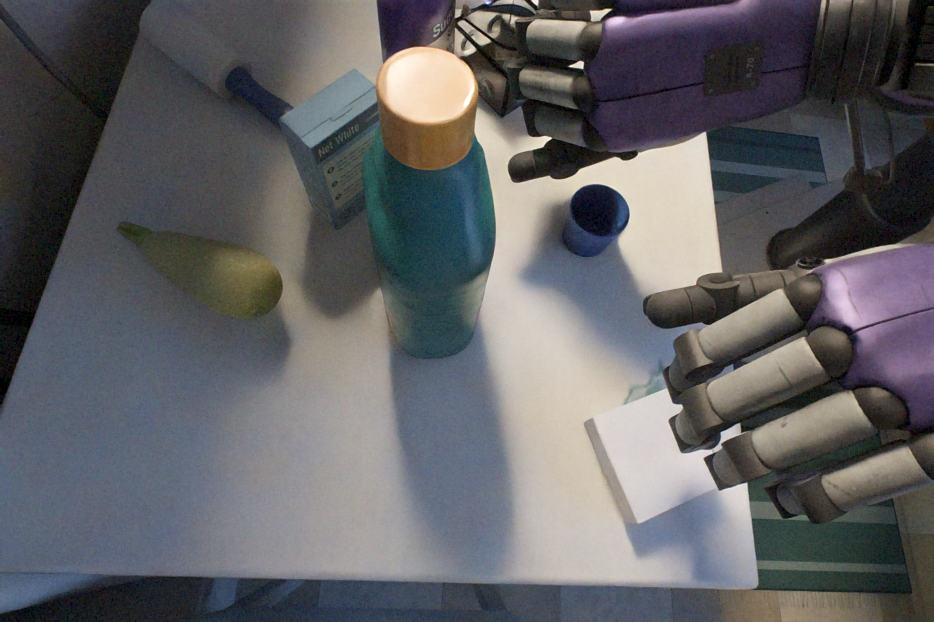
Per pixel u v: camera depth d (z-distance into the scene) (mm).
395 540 475
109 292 516
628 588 1397
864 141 2057
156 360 501
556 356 554
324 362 521
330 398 510
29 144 578
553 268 589
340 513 477
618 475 487
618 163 650
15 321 529
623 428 503
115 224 541
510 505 498
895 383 281
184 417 487
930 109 449
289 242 559
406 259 347
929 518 1571
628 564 494
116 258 529
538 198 618
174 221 550
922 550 1535
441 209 341
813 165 1973
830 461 1585
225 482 473
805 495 314
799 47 380
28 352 488
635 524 507
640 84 401
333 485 484
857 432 293
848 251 1256
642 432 504
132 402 485
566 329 566
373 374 523
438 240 345
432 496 492
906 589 1485
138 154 570
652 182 647
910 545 1536
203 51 560
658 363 567
